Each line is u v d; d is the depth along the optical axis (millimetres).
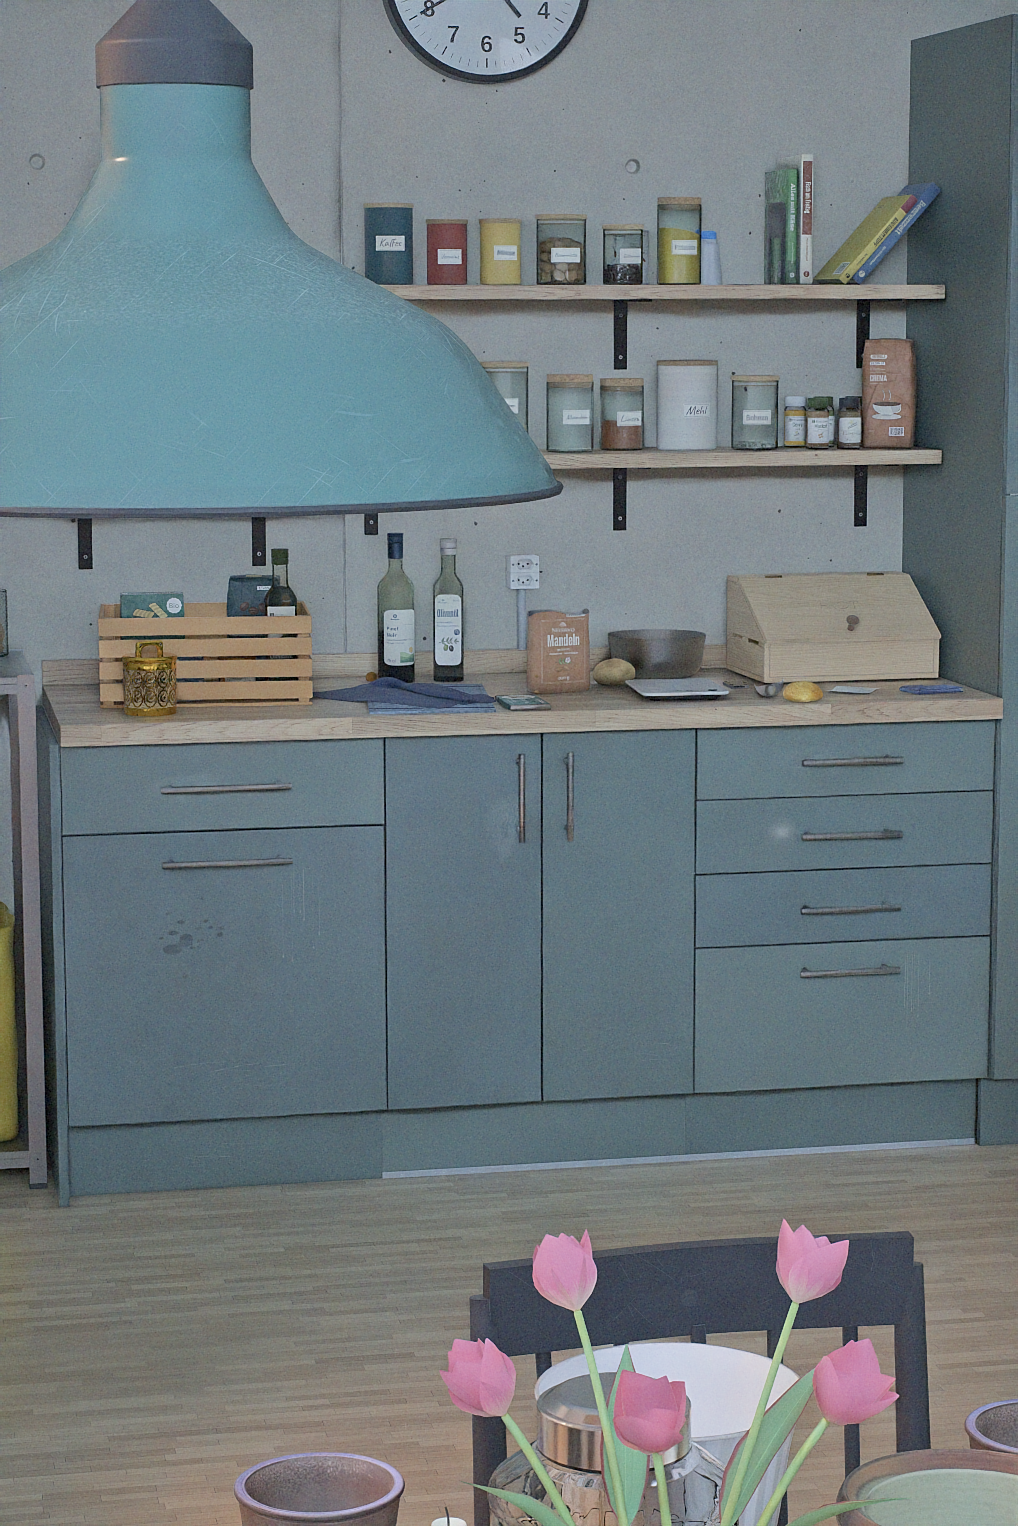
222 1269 5343
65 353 1508
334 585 6245
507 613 6325
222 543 6187
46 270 1578
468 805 5765
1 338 1528
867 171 6347
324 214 6136
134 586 6164
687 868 5868
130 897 5661
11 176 6004
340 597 6251
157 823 5652
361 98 6119
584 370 6286
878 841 5938
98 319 1521
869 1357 1690
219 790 5622
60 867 5627
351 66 6106
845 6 6290
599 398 6301
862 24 6302
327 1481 2205
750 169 6297
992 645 5963
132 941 5673
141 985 5688
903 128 6350
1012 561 5892
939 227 6187
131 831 5644
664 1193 5797
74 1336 4997
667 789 5839
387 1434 4560
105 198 1607
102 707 5785
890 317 6401
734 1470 1793
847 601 6238
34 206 6021
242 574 6204
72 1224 5607
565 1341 2542
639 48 6217
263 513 1472
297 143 6106
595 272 6263
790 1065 5966
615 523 6337
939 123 6168
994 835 5985
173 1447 4509
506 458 1584
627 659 6167
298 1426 4593
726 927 5901
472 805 5766
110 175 1612
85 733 5562
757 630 6150
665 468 6349
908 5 6316
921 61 6262
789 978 5941
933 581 6287
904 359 6212
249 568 6205
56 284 1559
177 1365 4859
